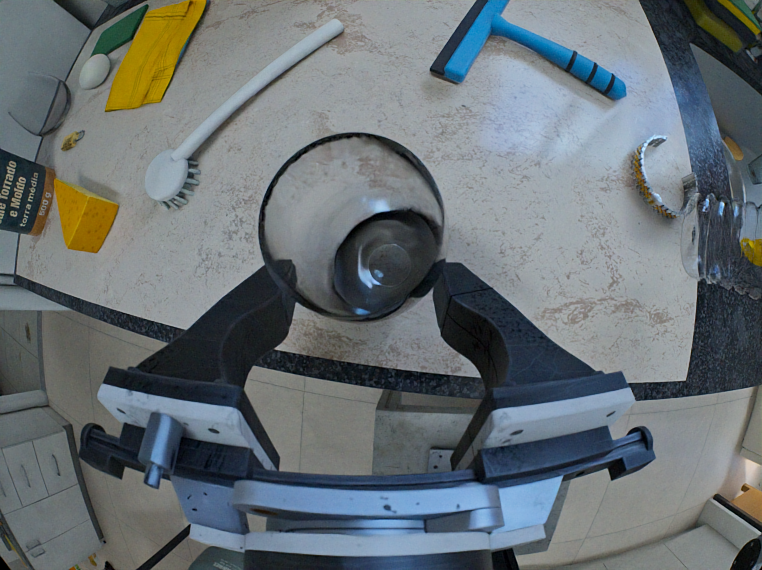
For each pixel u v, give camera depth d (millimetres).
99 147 282
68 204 227
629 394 72
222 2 279
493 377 108
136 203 267
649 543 929
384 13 256
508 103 239
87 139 286
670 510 937
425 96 246
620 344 219
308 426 1141
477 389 232
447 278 126
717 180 217
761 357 196
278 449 1145
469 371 230
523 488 72
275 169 253
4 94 232
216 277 253
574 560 982
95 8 369
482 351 115
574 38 237
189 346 91
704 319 213
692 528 873
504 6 231
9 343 1403
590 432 77
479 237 235
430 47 249
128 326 264
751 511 547
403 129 246
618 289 222
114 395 64
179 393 68
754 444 776
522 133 237
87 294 269
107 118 284
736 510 626
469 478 75
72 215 225
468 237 236
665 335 215
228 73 267
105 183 275
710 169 219
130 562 1190
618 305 222
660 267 219
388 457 648
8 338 1407
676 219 219
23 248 295
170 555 1163
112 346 1252
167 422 63
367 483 73
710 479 913
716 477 906
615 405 70
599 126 231
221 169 259
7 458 629
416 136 244
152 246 262
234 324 101
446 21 249
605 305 223
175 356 87
